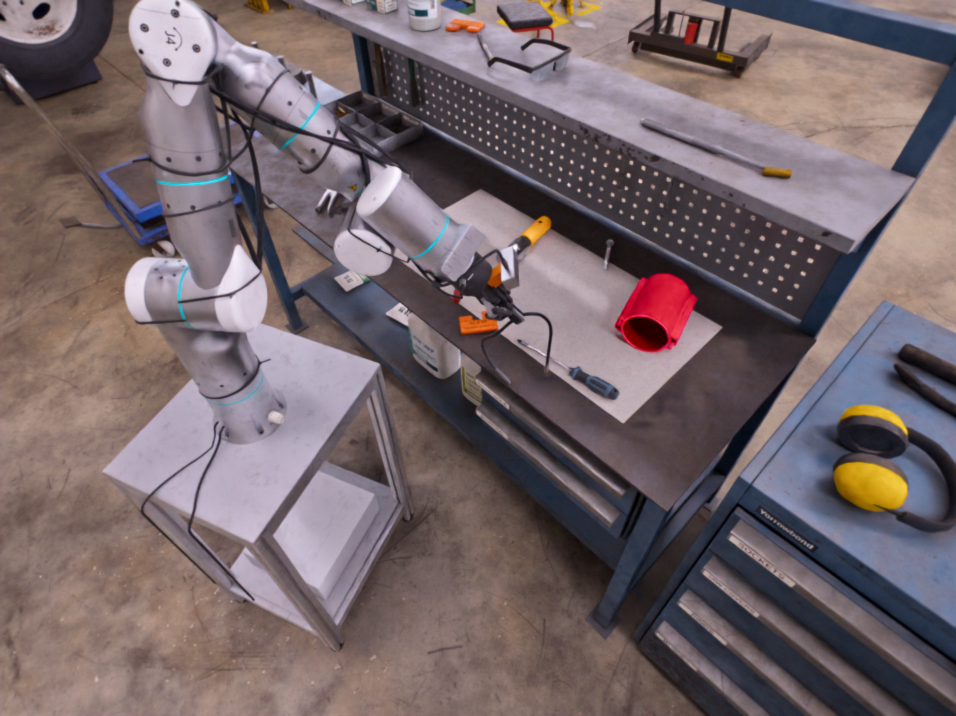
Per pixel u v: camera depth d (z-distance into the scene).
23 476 2.091
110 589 1.816
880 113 3.790
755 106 3.885
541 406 1.209
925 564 0.839
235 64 0.854
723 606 1.159
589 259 1.523
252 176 1.823
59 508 2.004
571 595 1.780
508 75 1.316
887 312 1.182
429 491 2.023
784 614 1.013
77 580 1.837
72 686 1.638
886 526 0.878
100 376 2.399
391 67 2.010
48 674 1.659
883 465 0.853
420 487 2.034
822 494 0.915
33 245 2.998
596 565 1.840
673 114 1.179
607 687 1.613
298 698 1.607
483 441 1.900
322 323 2.584
